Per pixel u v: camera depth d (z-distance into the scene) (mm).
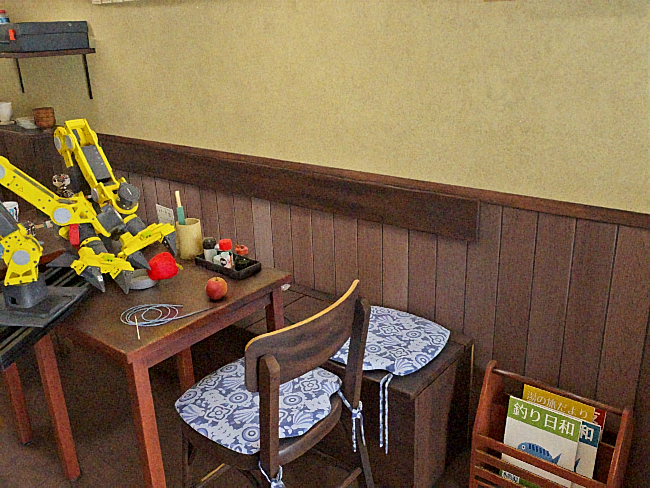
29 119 3283
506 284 1881
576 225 1693
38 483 2050
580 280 1730
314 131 2186
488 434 1932
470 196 1863
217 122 2496
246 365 1321
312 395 1642
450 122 1840
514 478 1863
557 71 1604
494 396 1908
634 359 1699
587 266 1705
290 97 2210
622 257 1639
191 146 2643
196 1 2369
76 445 2230
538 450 1800
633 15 1457
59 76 3156
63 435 1977
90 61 2940
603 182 1613
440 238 1984
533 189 1739
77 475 2049
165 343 1548
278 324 1930
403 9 1829
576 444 1726
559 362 1846
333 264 2319
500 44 1677
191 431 1576
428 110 1875
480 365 2030
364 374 1828
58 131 1871
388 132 1990
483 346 2001
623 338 1701
